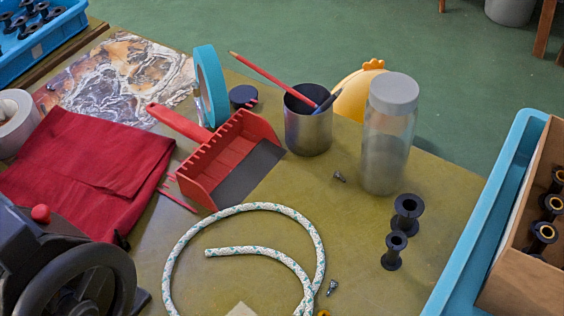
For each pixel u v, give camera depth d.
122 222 0.648
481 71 2.019
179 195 0.713
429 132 1.791
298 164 0.743
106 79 0.898
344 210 0.684
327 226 0.668
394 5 2.375
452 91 1.937
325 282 0.613
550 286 0.405
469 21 2.275
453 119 1.832
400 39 2.180
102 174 0.739
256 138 0.776
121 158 0.758
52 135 0.802
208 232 0.669
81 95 0.871
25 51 0.910
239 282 0.618
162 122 0.750
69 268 0.409
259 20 2.317
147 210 0.697
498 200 0.580
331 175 0.726
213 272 0.629
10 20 1.012
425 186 0.706
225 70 0.898
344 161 0.743
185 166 0.694
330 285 0.602
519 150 0.626
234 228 0.672
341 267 0.626
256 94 0.823
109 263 0.455
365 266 0.625
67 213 0.696
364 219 0.673
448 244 0.640
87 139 0.792
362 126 0.790
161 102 0.846
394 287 0.604
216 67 0.710
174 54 0.937
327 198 0.699
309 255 0.640
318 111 0.703
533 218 0.556
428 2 2.392
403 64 2.059
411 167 0.730
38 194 0.721
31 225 0.434
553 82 1.966
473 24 2.258
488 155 1.707
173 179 0.671
